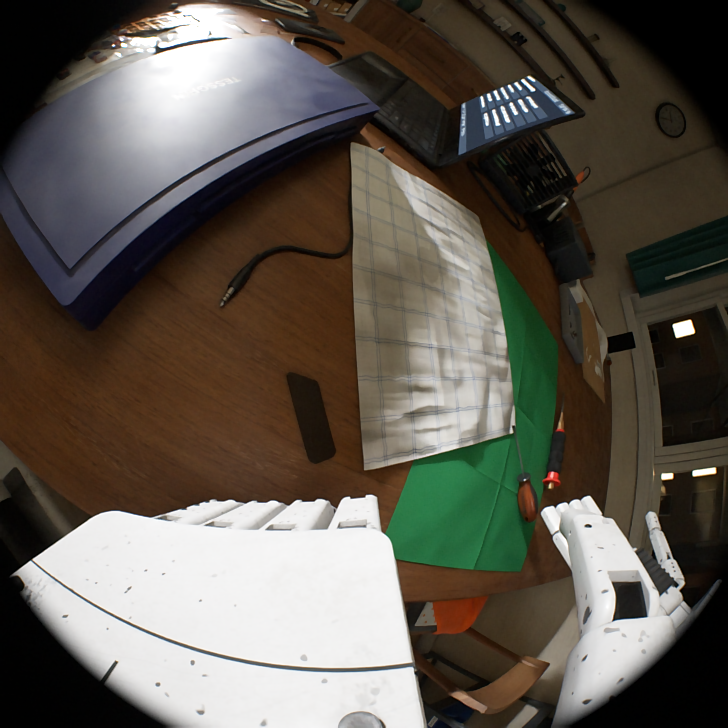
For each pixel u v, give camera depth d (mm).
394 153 295
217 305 155
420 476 218
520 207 495
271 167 163
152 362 127
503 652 470
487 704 228
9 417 64
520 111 259
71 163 69
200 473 131
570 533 63
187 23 135
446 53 997
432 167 327
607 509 774
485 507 262
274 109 153
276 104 155
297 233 196
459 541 231
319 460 174
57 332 93
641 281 994
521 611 767
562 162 367
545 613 683
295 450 166
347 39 341
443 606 554
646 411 825
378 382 211
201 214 142
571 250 521
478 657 718
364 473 190
